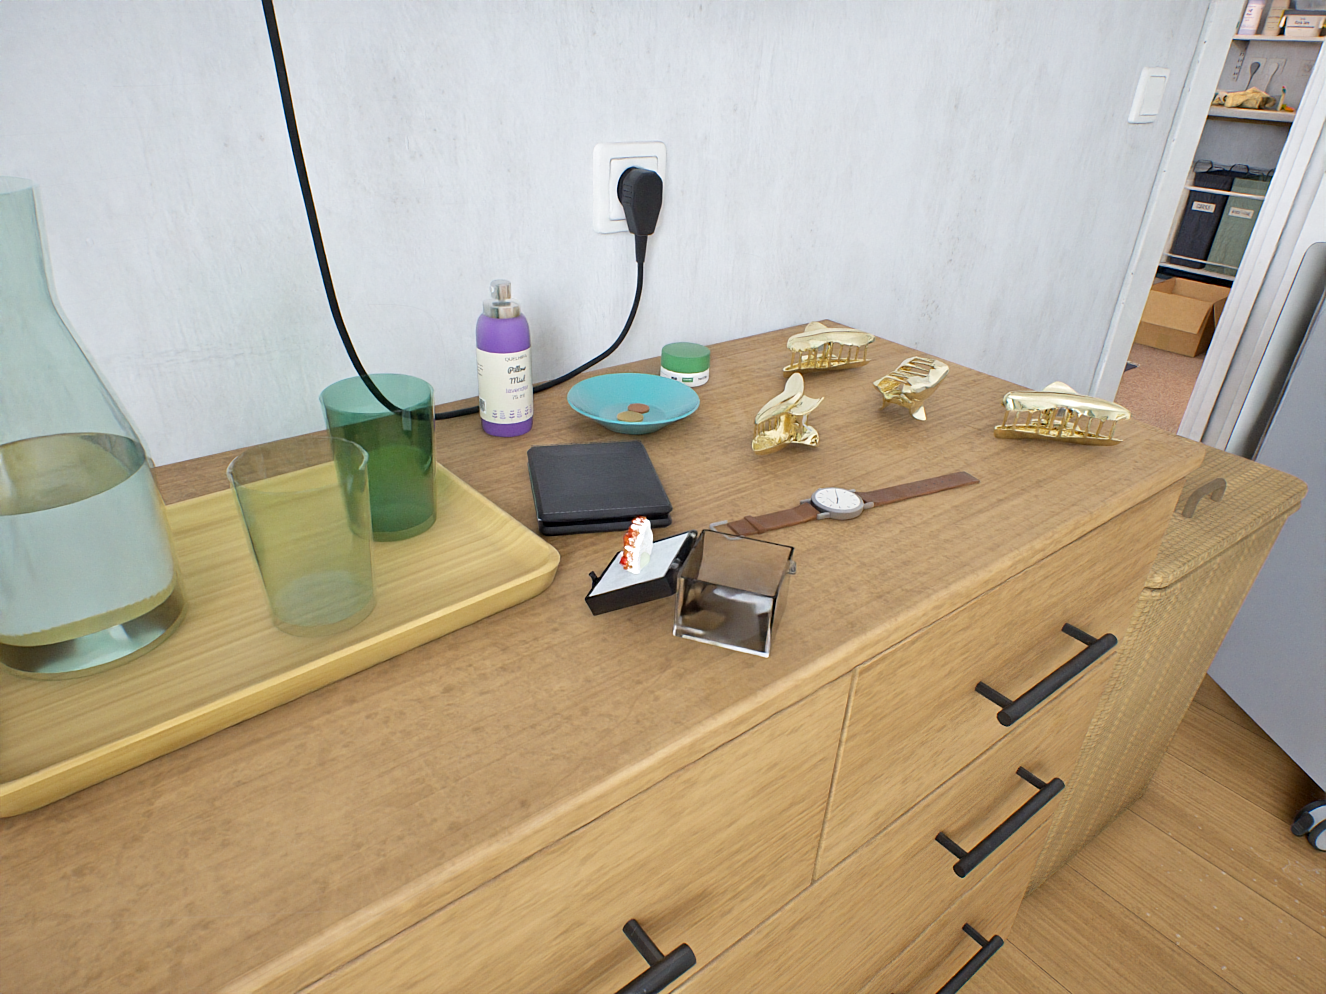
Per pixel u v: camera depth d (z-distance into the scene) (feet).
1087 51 3.933
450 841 1.157
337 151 2.095
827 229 3.320
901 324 3.891
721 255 3.028
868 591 1.732
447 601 1.605
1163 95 4.541
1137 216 4.925
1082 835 4.229
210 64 1.862
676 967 1.425
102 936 1.016
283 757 1.275
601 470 2.026
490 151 2.339
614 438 2.332
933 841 2.398
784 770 1.638
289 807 1.194
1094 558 2.273
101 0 1.706
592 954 1.466
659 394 2.522
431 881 1.107
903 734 1.939
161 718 1.307
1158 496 2.401
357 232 2.204
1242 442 5.143
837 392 2.716
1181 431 8.052
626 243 2.749
